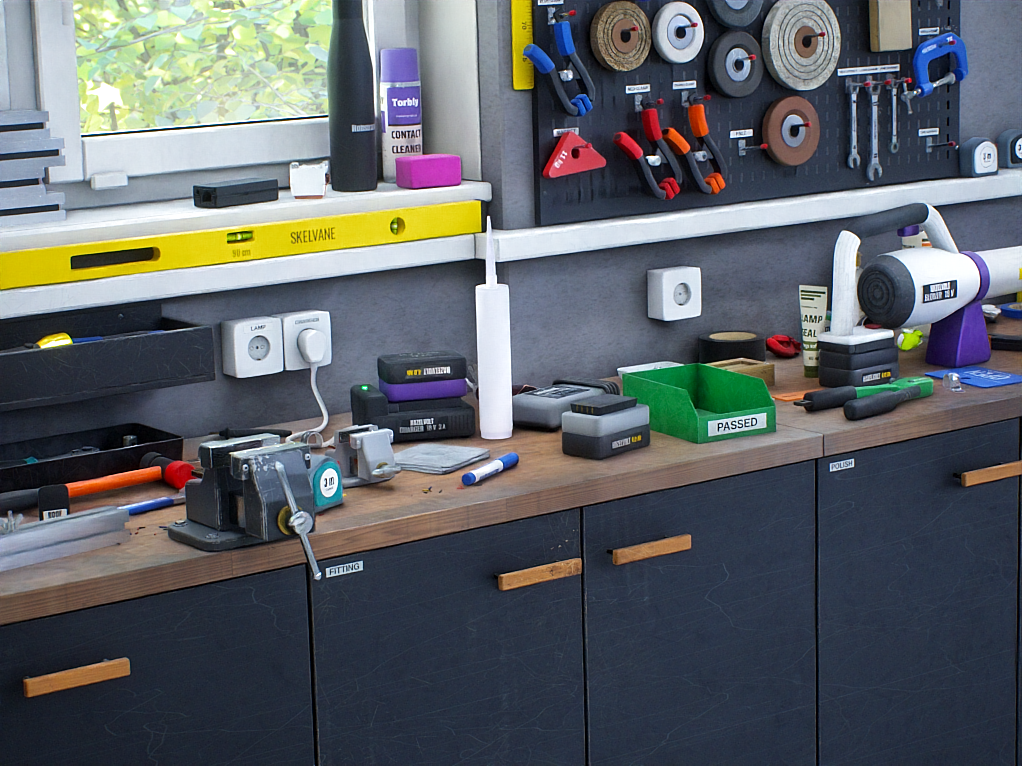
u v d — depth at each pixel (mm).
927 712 3828
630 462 3438
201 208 3677
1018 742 3967
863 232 3891
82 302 3489
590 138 3985
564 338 4011
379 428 3583
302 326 3726
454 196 3878
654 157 4000
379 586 3172
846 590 3683
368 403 3574
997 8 4591
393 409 3597
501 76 3865
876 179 4359
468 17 3902
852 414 3660
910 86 4378
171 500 3250
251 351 3686
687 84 4069
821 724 3691
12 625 2868
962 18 4454
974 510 3827
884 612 3739
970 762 3904
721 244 4185
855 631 3707
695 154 4065
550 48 3912
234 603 3045
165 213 3626
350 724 3175
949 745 3869
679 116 4069
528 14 3867
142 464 3400
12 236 3439
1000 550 3876
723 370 3706
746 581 3558
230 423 3727
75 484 3291
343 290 3814
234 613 3047
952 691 3855
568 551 3352
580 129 3950
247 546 3034
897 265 3938
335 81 3809
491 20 3862
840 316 3894
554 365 4006
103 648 2944
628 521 3409
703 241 4160
